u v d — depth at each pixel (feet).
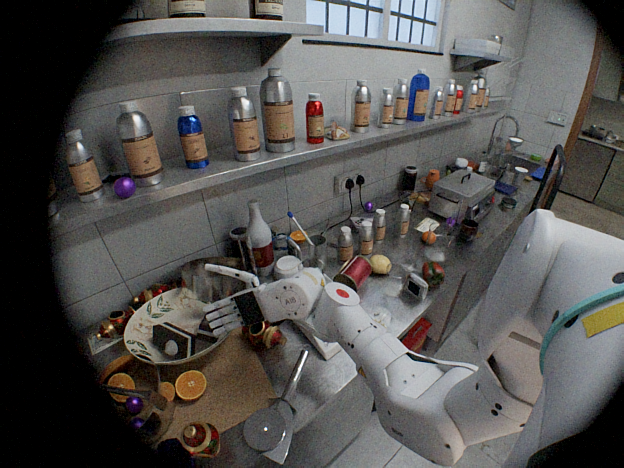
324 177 3.810
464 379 1.083
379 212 3.518
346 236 3.145
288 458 2.331
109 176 1.920
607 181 11.193
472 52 4.402
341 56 3.178
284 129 2.438
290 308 1.700
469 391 0.968
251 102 2.142
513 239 0.820
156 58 1.932
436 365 1.400
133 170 1.747
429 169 5.921
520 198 5.230
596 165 11.324
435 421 0.989
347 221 4.189
